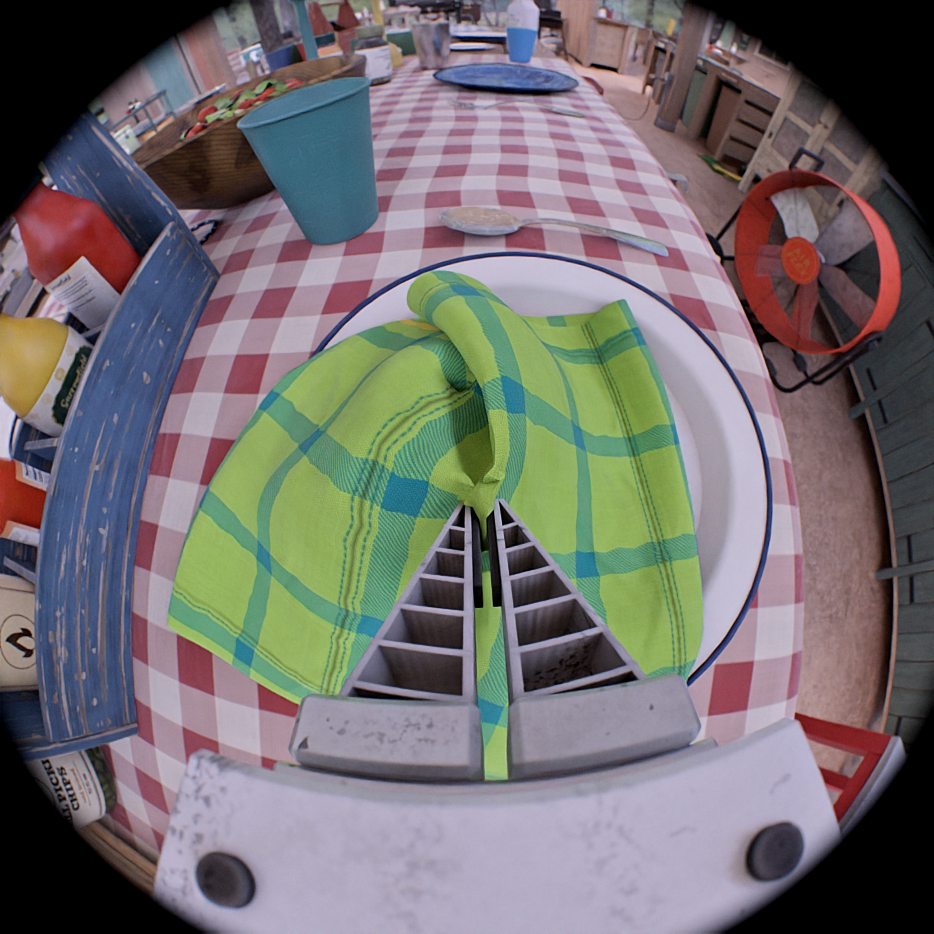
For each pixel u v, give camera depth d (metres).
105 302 0.143
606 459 0.166
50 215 0.074
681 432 0.179
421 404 0.109
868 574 0.800
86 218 0.095
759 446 0.158
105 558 0.141
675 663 0.120
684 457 0.175
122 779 0.117
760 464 0.155
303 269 0.230
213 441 0.190
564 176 0.265
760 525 0.146
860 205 0.397
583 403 0.171
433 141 0.295
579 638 0.057
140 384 0.170
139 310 0.157
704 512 0.164
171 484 0.182
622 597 0.139
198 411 0.197
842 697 0.670
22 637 0.078
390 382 0.110
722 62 1.860
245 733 0.140
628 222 0.240
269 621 0.137
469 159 0.276
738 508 0.151
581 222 0.239
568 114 0.333
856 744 0.191
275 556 0.126
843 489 0.909
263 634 0.137
